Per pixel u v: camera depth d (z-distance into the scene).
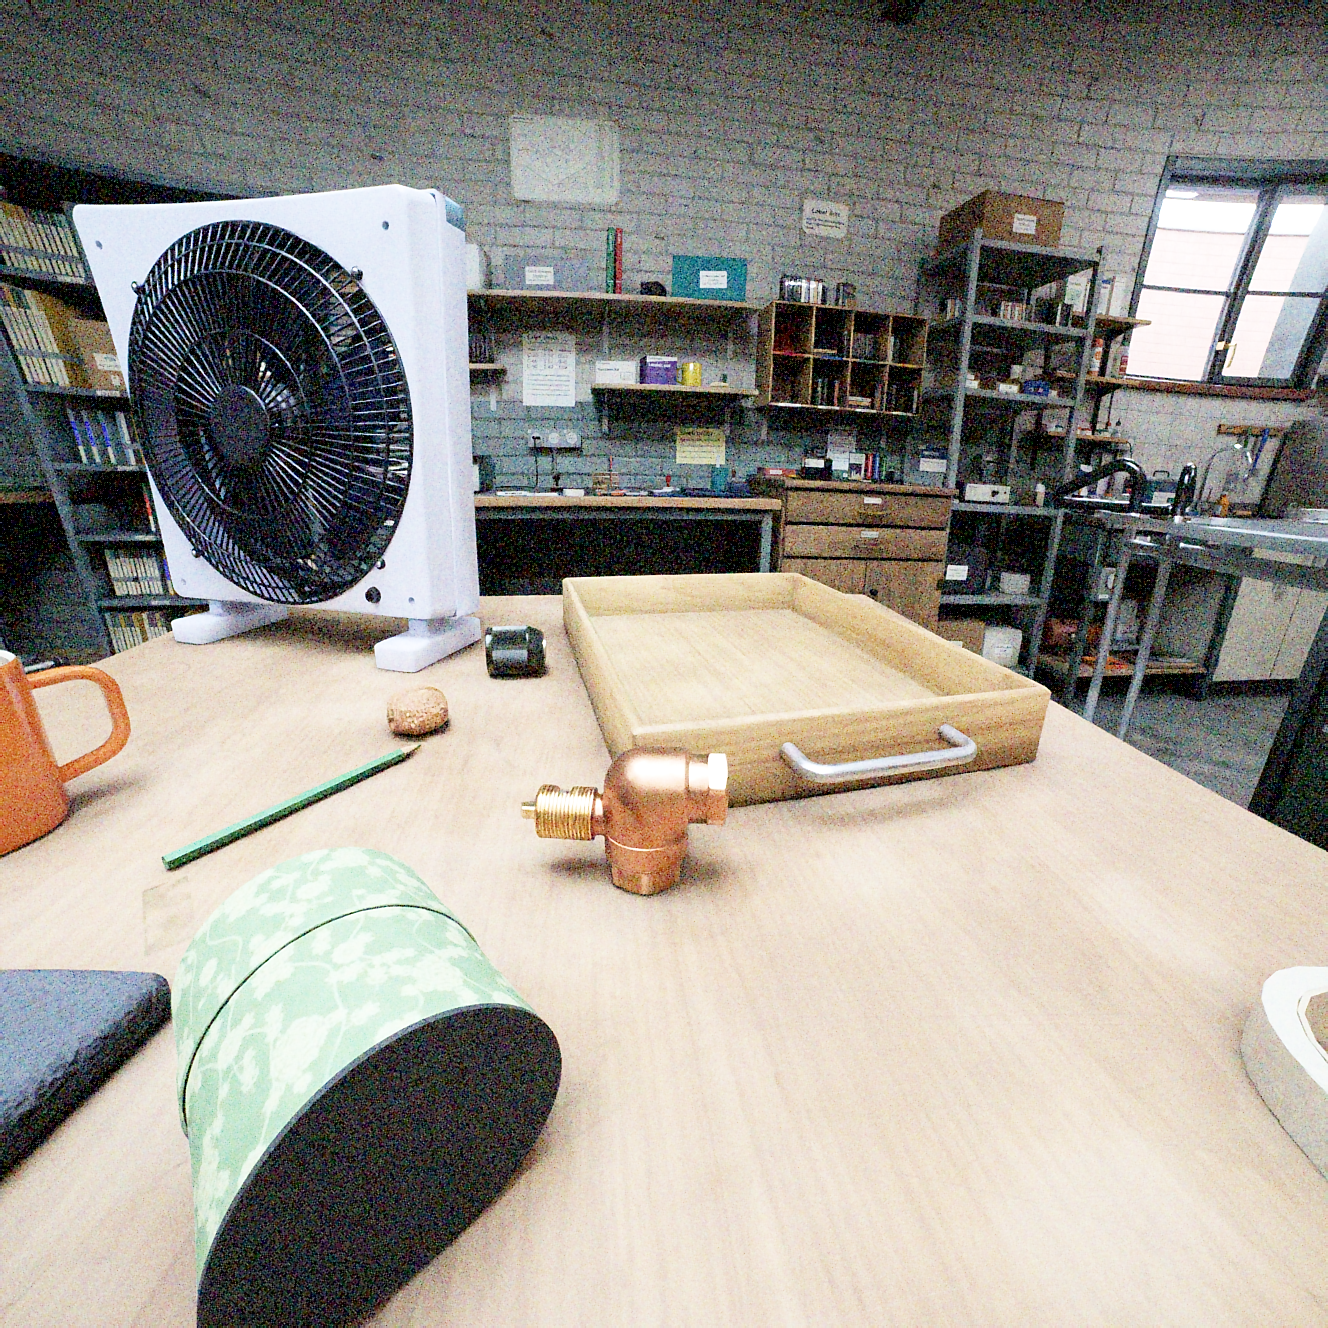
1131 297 2.718
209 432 0.603
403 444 2.475
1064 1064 0.200
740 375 2.592
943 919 0.271
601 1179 0.164
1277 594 2.662
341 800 0.350
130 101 2.009
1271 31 2.469
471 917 0.266
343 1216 0.123
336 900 0.158
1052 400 2.365
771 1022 0.219
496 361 2.433
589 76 2.154
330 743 0.418
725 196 2.351
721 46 2.185
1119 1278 0.148
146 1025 0.196
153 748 0.398
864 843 0.329
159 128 2.034
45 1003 0.190
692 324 2.496
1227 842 0.327
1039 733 0.414
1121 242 2.633
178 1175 0.162
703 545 2.806
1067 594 3.168
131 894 0.264
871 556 2.332
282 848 0.303
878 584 2.371
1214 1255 0.154
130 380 0.558
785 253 2.453
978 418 2.797
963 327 2.230
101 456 2.126
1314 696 1.428
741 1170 0.167
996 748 0.406
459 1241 0.149
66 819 0.317
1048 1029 0.213
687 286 2.225
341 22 2.014
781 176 2.356
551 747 0.429
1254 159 2.604
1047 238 2.220
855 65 2.266
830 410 2.545
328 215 0.466
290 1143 0.110
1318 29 2.500
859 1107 0.186
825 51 2.238
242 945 0.148
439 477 0.536
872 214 2.448
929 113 2.356
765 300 2.508
